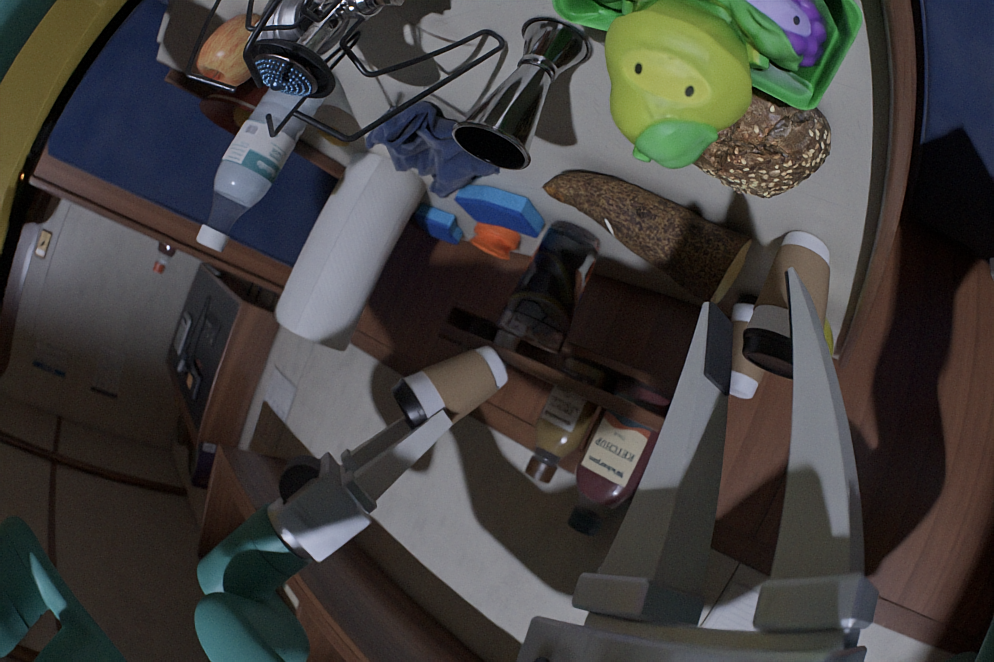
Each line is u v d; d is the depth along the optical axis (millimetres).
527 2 191
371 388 933
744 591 465
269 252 1057
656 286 619
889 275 435
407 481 817
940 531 308
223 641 272
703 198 331
